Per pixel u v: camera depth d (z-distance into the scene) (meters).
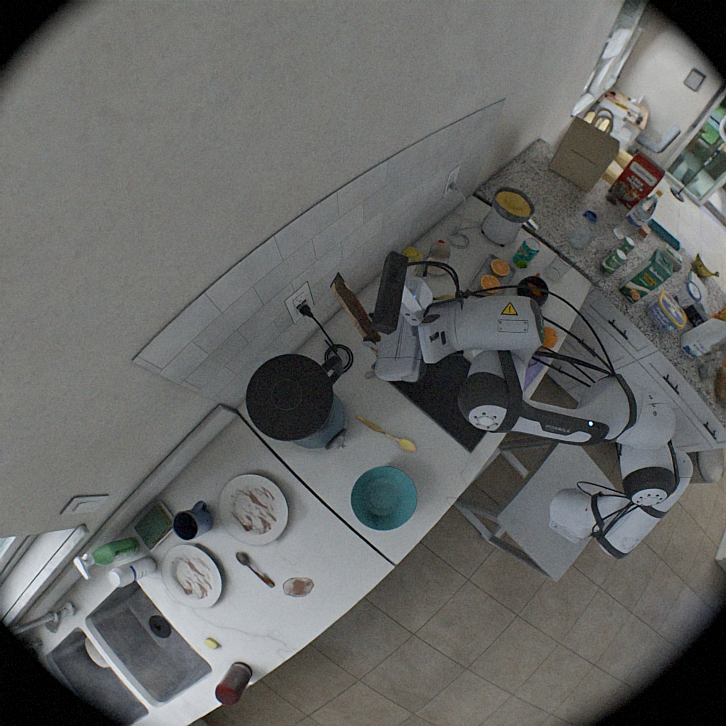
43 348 0.257
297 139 0.372
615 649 1.016
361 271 0.861
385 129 0.489
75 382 0.327
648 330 0.907
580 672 0.989
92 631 0.521
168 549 0.661
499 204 0.891
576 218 1.117
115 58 0.142
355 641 1.211
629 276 0.926
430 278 0.983
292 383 0.465
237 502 0.721
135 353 0.402
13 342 0.217
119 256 0.287
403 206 0.769
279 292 0.615
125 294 0.326
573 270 1.008
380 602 1.308
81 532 0.491
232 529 0.681
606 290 0.973
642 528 0.456
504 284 0.973
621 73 2.326
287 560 0.669
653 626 1.028
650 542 1.297
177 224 0.327
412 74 0.415
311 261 0.628
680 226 2.465
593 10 0.620
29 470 0.309
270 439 0.794
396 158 0.580
